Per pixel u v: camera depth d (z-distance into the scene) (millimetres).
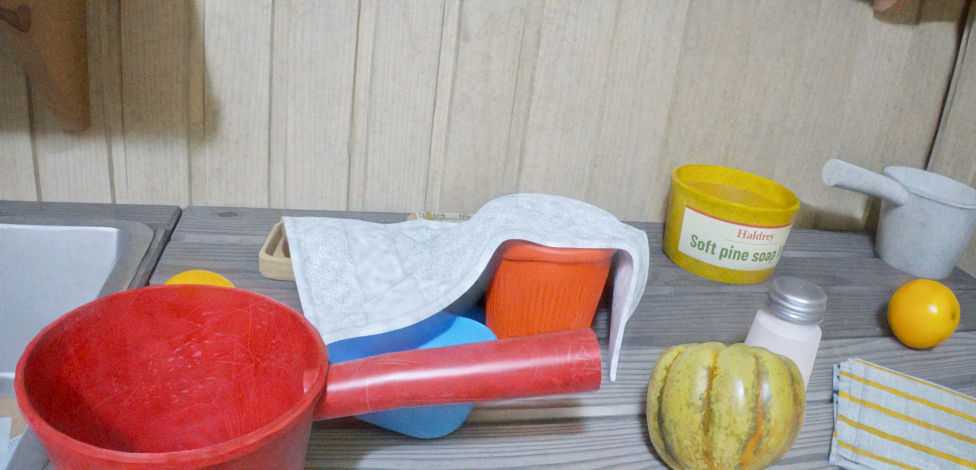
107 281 543
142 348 349
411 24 692
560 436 443
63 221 635
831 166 716
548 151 776
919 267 761
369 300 470
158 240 631
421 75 716
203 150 709
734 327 606
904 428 464
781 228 669
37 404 274
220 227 675
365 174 750
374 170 747
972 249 804
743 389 364
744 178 768
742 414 361
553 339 313
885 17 787
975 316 681
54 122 658
